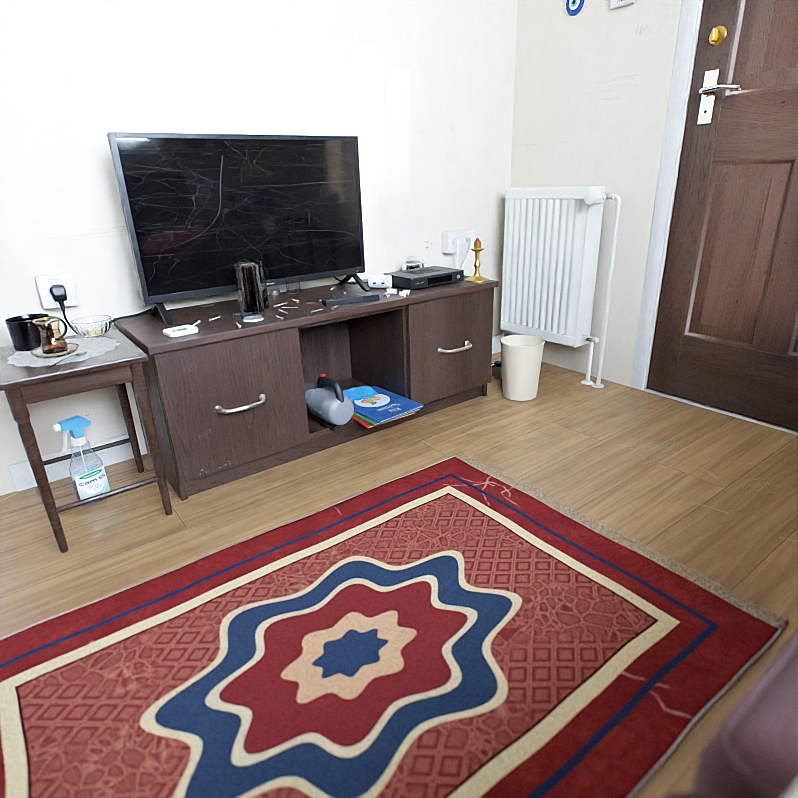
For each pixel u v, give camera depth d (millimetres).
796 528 1302
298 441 1654
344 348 2101
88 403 1633
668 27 1750
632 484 1508
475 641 1011
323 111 1810
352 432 1811
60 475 1635
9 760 828
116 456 1717
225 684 942
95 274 1548
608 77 1944
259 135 1561
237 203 1581
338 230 1800
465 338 1958
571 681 925
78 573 1235
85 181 1472
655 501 1427
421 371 1876
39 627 1079
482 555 1239
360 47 1824
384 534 1324
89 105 1430
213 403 1457
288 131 1760
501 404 2062
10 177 1375
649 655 969
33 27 1321
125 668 980
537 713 872
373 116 1923
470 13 2040
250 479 1602
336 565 1223
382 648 1003
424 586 1151
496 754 813
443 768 796
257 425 1555
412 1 1888
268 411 1563
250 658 991
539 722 858
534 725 853
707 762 414
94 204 1499
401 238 2142
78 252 1509
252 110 1676
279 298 1792
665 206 1901
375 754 819
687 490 1471
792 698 429
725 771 398
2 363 1249
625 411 1965
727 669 937
